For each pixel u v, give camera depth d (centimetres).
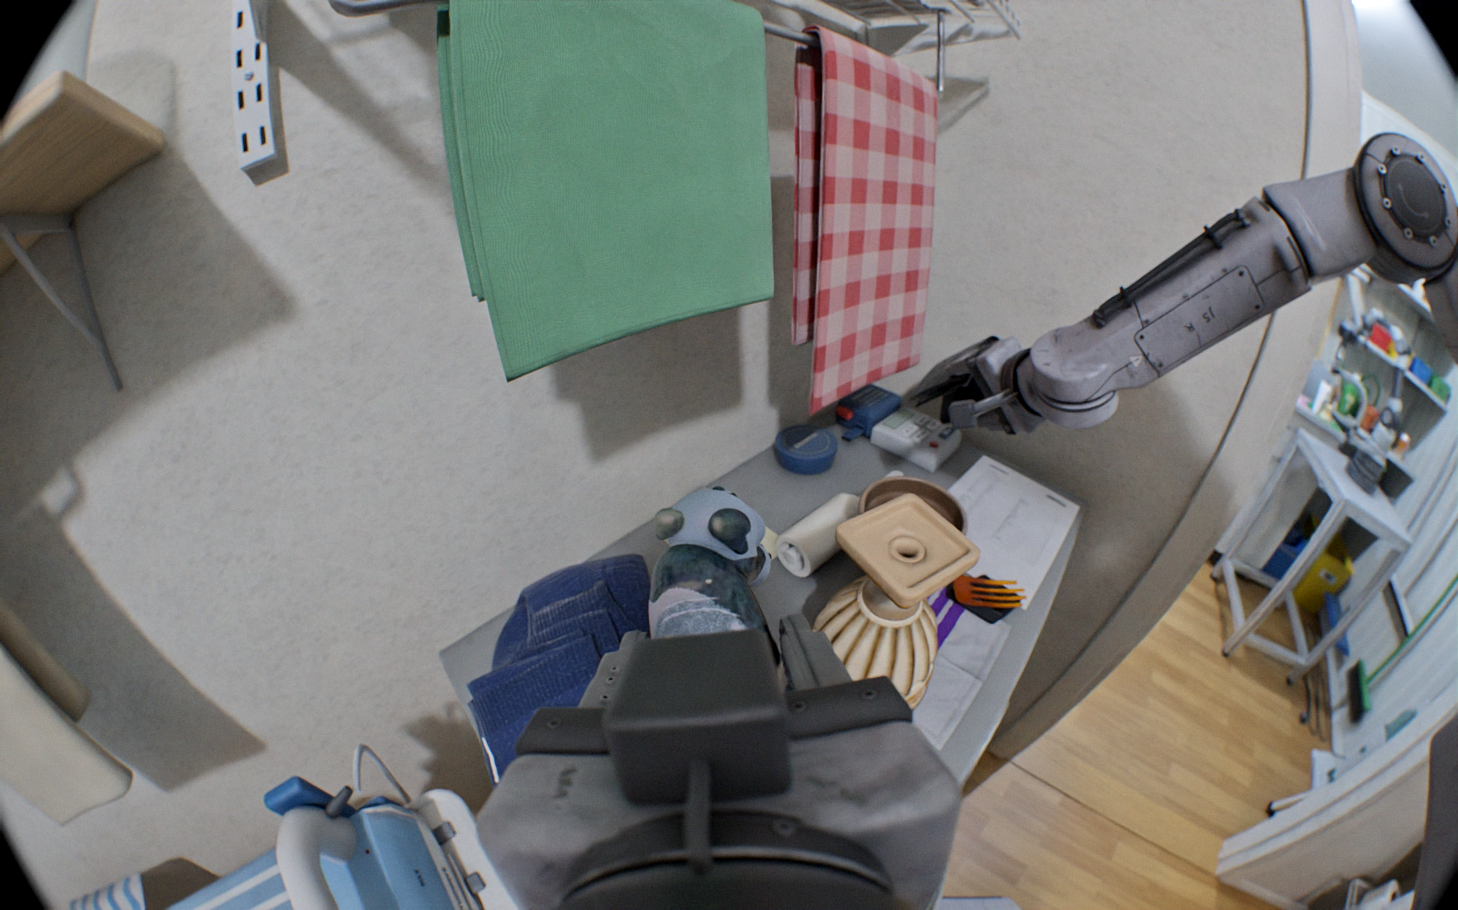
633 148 20.0
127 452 12.3
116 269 7.9
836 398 46.8
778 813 6.5
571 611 38.6
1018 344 40.9
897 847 6.3
